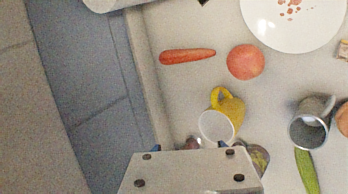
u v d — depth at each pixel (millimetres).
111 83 680
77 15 590
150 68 766
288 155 654
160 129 809
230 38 622
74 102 596
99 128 654
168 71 762
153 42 751
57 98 561
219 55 655
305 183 613
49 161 546
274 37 551
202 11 634
